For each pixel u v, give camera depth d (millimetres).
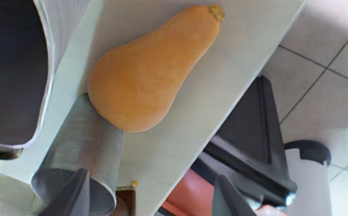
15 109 176
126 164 447
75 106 359
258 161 945
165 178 457
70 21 146
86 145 317
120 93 285
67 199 93
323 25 1116
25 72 189
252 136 1052
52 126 416
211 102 363
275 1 282
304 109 1367
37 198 2066
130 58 287
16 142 168
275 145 1073
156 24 310
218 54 324
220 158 898
